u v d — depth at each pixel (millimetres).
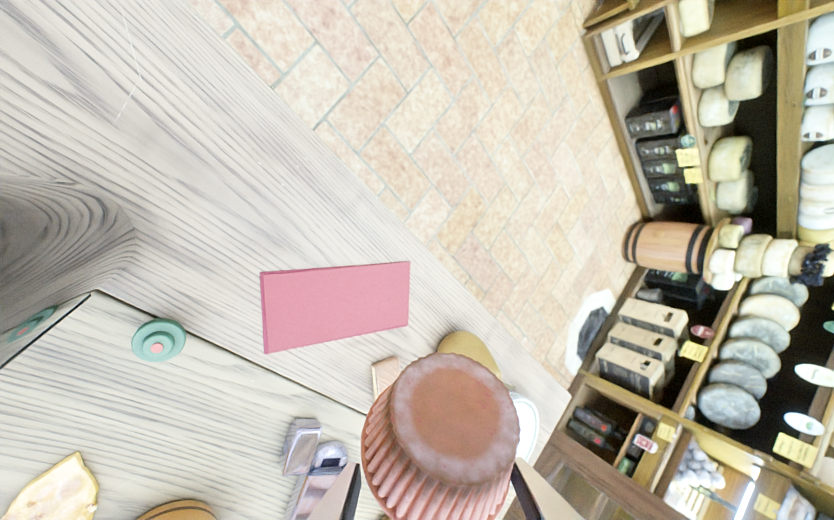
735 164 1659
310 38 933
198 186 239
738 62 1354
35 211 114
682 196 2021
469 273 1469
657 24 1564
